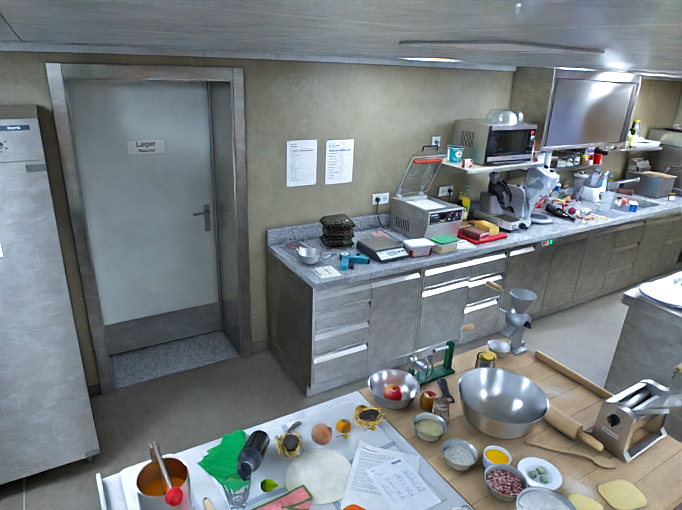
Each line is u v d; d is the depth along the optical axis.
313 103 3.279
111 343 3.600
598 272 4.641
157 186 3.382
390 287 3.249
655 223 4.941
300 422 1.752
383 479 1.526
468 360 2.177
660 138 5.443
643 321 2.874
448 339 3.775
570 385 2.028
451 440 1.630
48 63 2.427
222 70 2.883
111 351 3.621
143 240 3.461
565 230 4.041
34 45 2.379
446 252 3.429
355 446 1.657
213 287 3.880
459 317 3.750
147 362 3.571
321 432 1.622
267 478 1.513
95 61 2.544
